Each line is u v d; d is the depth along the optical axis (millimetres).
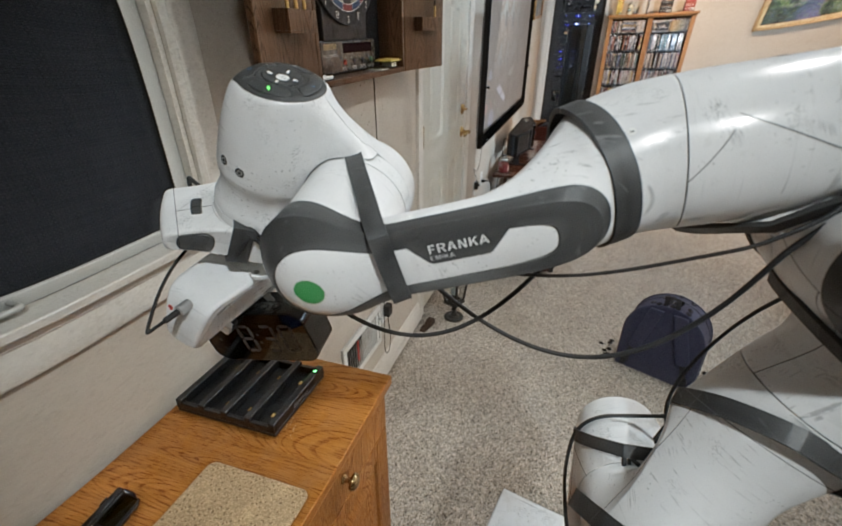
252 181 383
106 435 847
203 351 1042
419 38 1687
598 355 427
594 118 308
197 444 875
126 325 847
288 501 764
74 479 809
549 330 2571
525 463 1789
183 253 455
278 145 361
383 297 346
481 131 3362
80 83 745
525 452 1834
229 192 406
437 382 2190
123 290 816
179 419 931
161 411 956
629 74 5850
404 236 309
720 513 397
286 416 911
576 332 2554
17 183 688
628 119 303
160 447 871
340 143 377
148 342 898
